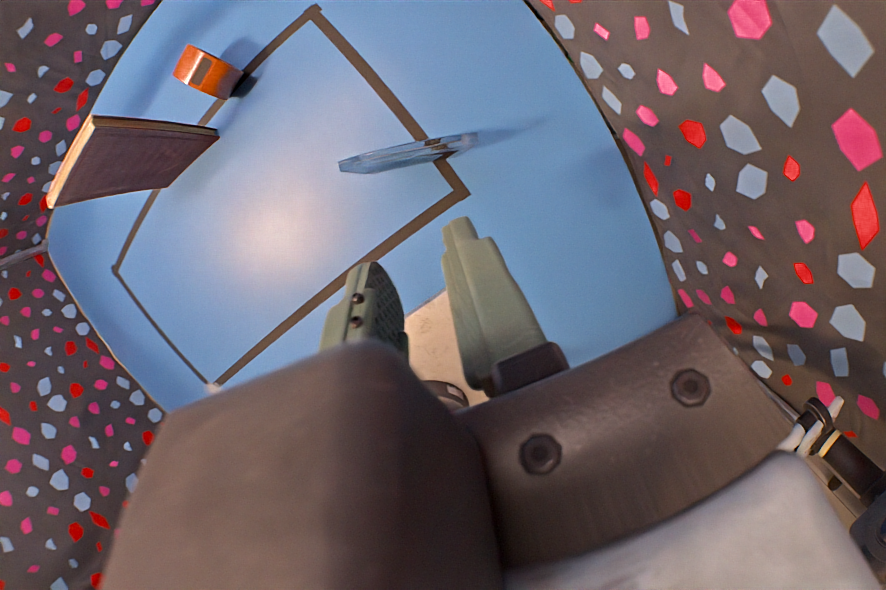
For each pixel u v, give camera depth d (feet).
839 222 0.325
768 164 0.523
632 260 1.515
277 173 1.360
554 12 0.957
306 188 1.393
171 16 0.950
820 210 0.383
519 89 1.208
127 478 1.391
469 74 1.189
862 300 0.297
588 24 0.855
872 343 0.270
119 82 1.063
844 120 0.198
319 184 1.387
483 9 1.056
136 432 1.693
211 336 1.725
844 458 0.225
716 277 1.091
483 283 0.222
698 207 0.987
